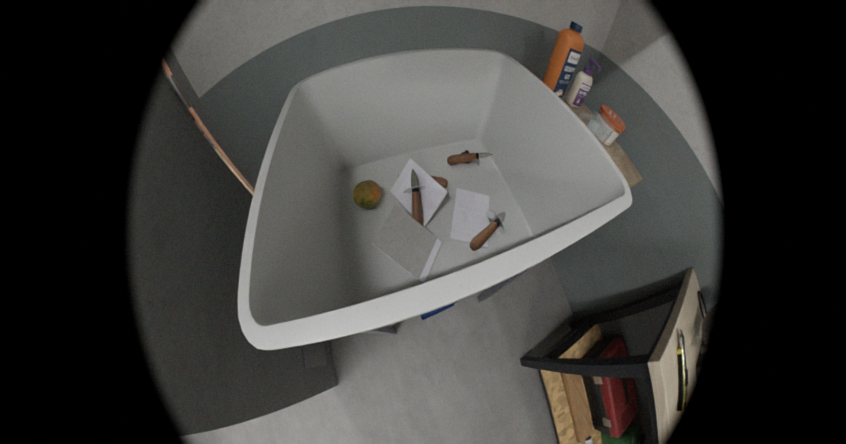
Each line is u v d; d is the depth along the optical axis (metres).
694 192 0.212
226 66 0.215
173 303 0.158
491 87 0.495
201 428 0.116
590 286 0.792
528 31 0.378
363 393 0.795
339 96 0.403
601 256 0.703
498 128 0.536
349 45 0.330
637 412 0.388
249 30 0.194
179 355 0.138
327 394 0.775
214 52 0.173
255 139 0.393
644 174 0.413
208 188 0.304
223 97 0.258
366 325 0.135
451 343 0.915
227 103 0.276
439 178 0.533
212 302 0.271
